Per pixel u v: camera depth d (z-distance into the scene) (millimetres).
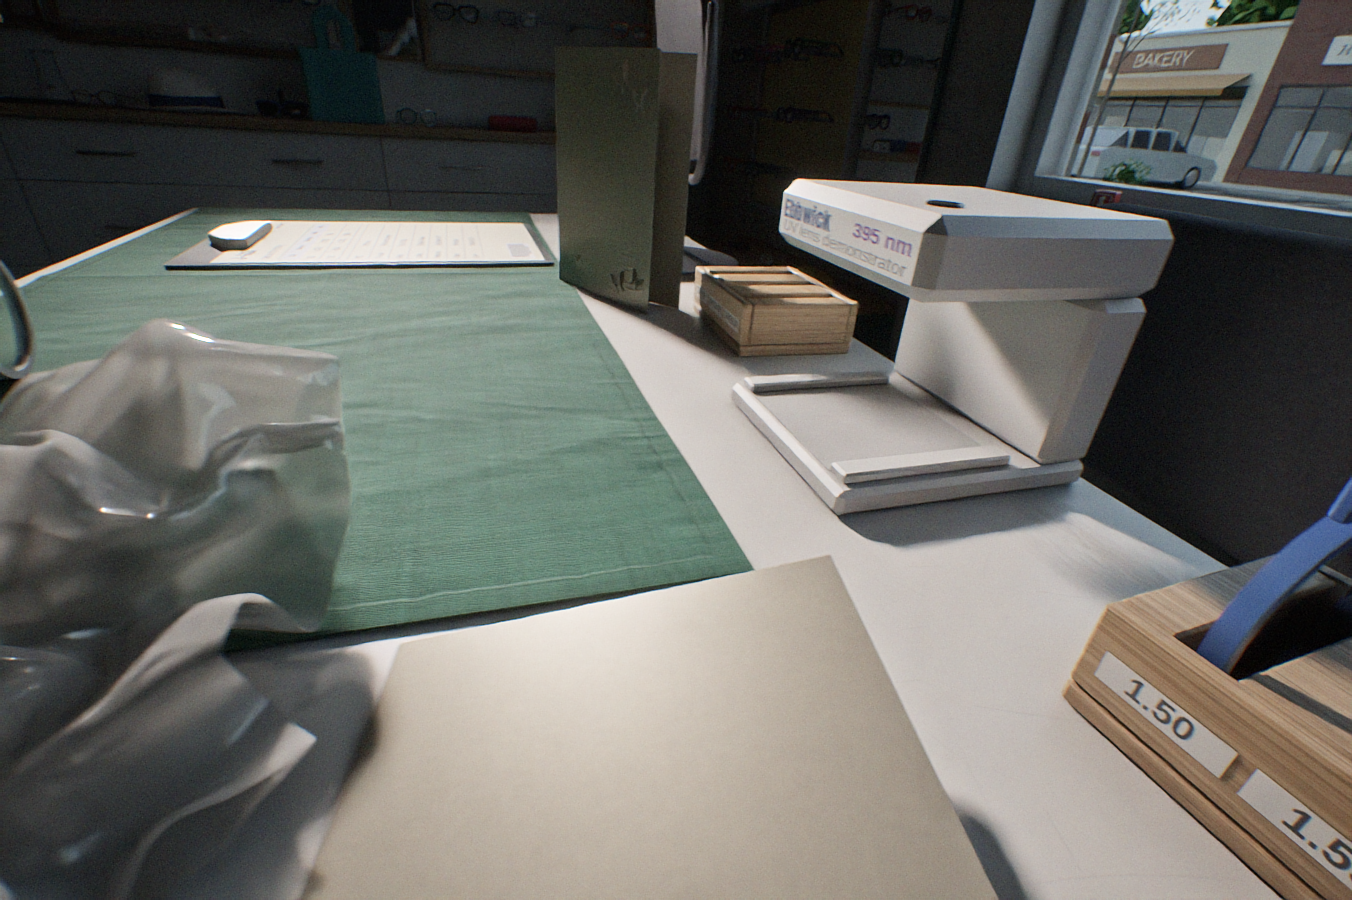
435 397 331
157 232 647
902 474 263
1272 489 551
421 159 2131
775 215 2261
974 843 141
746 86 2381
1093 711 170
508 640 175
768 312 408
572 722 147
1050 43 1219
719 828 120
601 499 254
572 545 227
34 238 1939
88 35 2002
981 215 214
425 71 2323
